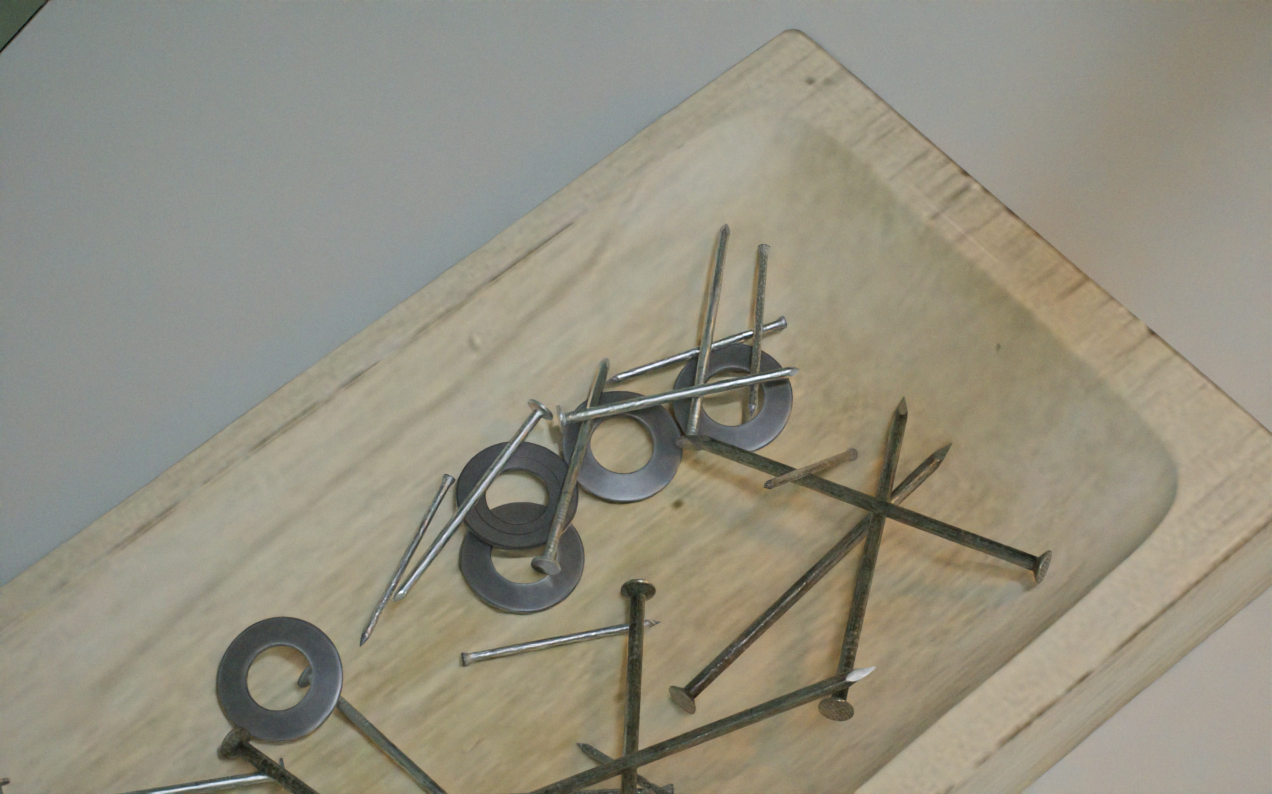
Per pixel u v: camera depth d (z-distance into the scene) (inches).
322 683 33.57
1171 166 37.77
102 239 37.52
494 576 34.39
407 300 35.07
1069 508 34.33
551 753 33.50
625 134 38.16
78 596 33.45
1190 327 36.62
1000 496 34.72
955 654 33.60
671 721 33.69
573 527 34.76
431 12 39.16
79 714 33.45
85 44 39.00
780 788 32.95
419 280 37.14
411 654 34.14
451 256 37.30
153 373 36.55
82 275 37.26
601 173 35.90
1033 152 37.91
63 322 36.93
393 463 34.85
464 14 39.13
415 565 34.28
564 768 33.42
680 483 35.17
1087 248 37.20
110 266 37.32
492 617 34.36
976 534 33.88
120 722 33.55
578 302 35.73
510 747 33.56
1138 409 34.16
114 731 33.51
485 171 37.92
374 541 34.62
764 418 35.38
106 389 36.45
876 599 34.36
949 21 38.94
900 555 34.63
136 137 38.27
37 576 33.38
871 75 38.54
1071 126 38.10
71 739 33.39
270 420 34.31
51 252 37.44
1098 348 34.56
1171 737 33.98
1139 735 34.00
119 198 37.82
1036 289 34.97
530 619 34.34
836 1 39.13
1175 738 33.97
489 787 33.31
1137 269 37.04
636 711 33.28
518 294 35.42
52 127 38.37
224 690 33.66
